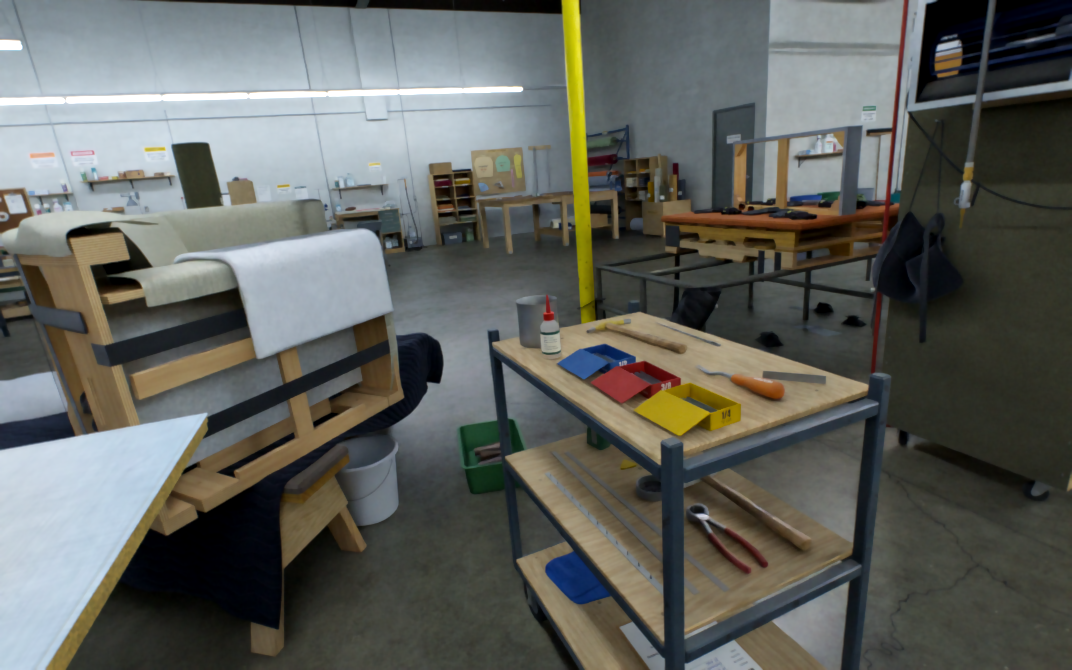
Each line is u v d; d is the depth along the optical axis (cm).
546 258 859.4
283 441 180.4
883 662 140.0
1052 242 173.7
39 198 910.3
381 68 1075.3
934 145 182.4
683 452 76.6
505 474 152.3
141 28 914.1
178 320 151.0
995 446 199.9
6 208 894.9
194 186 498.8
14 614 52.5
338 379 202.7
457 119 1156.6
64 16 872.4
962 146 191.3
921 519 191.6
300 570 193.7
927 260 198.4
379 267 187.3
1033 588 158.6
